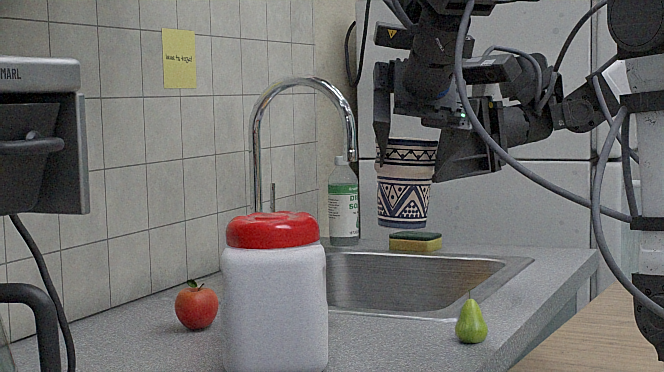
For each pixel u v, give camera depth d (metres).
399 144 1.172
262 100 1.711
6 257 1.262
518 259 1.801
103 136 1.443
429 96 1.118
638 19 0.820
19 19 1.276
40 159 0.782
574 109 1.276
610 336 1.206
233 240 1.077
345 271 1.934
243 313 1.046
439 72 1.091
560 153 2.044
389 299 1.902
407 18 1.067
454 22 1.052
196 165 1.683
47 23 1.326
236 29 1.802
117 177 1.477
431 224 2.182
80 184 0.811
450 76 1.105
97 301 1.438
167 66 1.594
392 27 1.177
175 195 1.624
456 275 1.843
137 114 1.521
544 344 1.176
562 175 2.047
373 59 2.200
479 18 2.088
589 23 1.994
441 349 1.195
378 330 1.298
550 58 2.033
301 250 1.061
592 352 1.135
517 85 1.304
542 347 1.162
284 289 1.046
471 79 1.280
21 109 0.749
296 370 1.058
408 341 1.237
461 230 2.154
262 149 1.904
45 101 0.818
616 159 2.078
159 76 1.575
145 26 1.536
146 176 1.546
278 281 1.046
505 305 1.430
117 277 1.481
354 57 2.340
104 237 1.450
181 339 1.276
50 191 0.825
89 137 1.413
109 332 1.324
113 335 1.306
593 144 2.026
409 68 1.110
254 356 1.052
